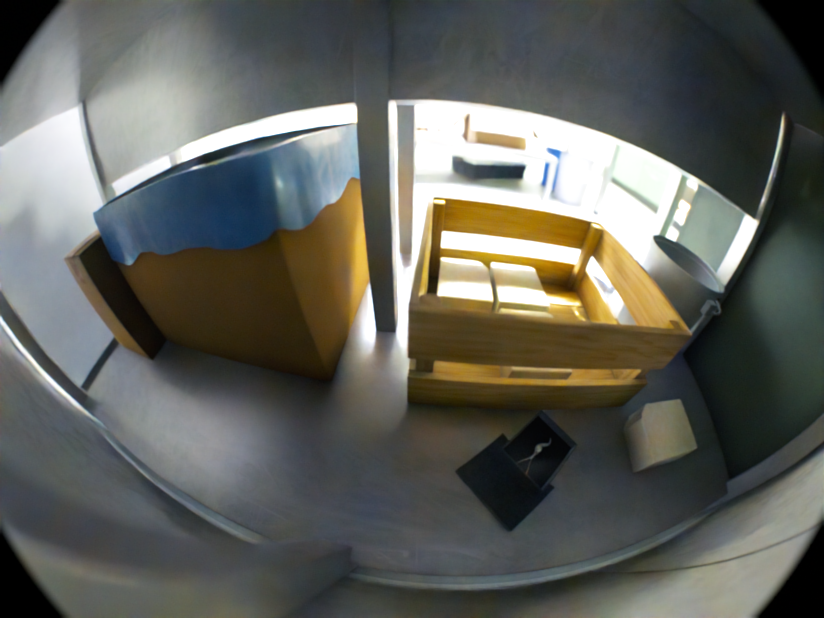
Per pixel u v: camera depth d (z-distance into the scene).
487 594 0.153
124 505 0.084
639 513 0.179
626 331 0.199
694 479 0.180
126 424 0.242
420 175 1.697
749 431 0.146
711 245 0.294
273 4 0.119
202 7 0.095
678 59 0.085
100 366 0.455
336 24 0.147
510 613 0.097
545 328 0.210
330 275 0.320
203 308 0.282
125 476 0.146
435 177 1.663
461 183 1.571
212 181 0.158
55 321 0.229
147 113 0.183
